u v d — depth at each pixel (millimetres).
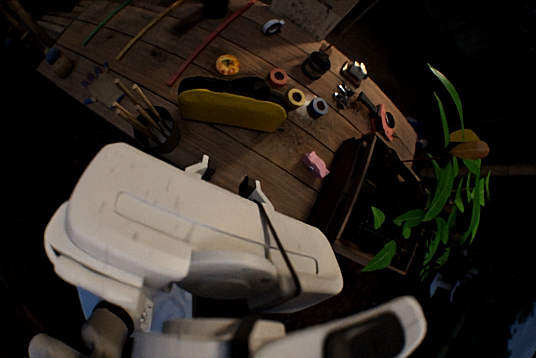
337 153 616
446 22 1080
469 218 2680
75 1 478
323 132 604
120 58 437
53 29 462
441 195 221
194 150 510
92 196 67
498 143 1658
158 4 463
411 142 735
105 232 62
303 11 505
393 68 1760
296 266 122
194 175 137
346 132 627
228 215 117
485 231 3434
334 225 486
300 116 584
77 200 61
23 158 843
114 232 65
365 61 1674
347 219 422
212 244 97
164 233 84
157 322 441
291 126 577
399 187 525
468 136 220
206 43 499
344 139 624
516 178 1632
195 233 96
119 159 93
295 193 578
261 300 110
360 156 515
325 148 604
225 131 530
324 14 475
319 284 102
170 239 82
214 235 103
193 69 507
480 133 1715
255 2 554
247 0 546
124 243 65
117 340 234
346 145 568
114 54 438
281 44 574
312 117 595
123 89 226
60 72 342
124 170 90
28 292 746
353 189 443
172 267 72
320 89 605
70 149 1023
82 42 392
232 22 533
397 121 708
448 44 1384
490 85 1078
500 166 556
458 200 261
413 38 1846
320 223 506
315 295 102
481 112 1630
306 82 593
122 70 450
